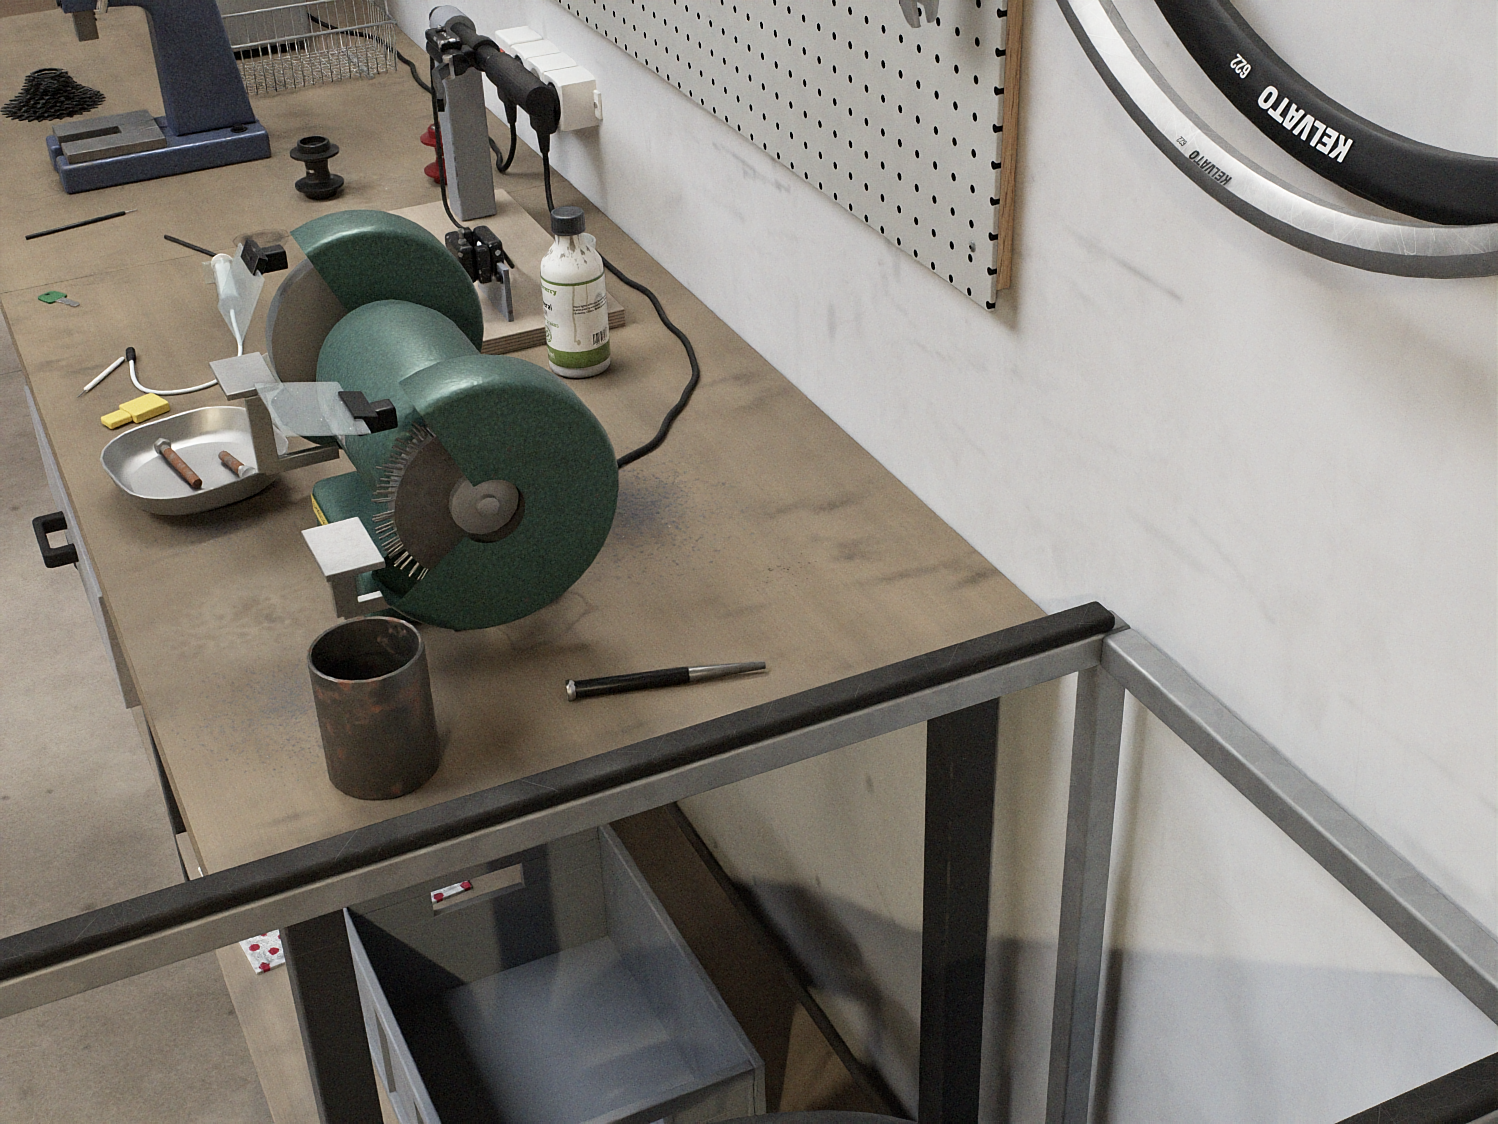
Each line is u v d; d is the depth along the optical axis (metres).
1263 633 1.195
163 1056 2.279
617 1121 1.740
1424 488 1.029
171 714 1.360
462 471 1.290
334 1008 1.334
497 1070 2.007
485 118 2.003
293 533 1.561
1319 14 1.009
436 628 1.440
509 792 1.149
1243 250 1.117
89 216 2.142
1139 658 1.263
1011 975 1.660
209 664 1.410
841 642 1.408
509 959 2.123
